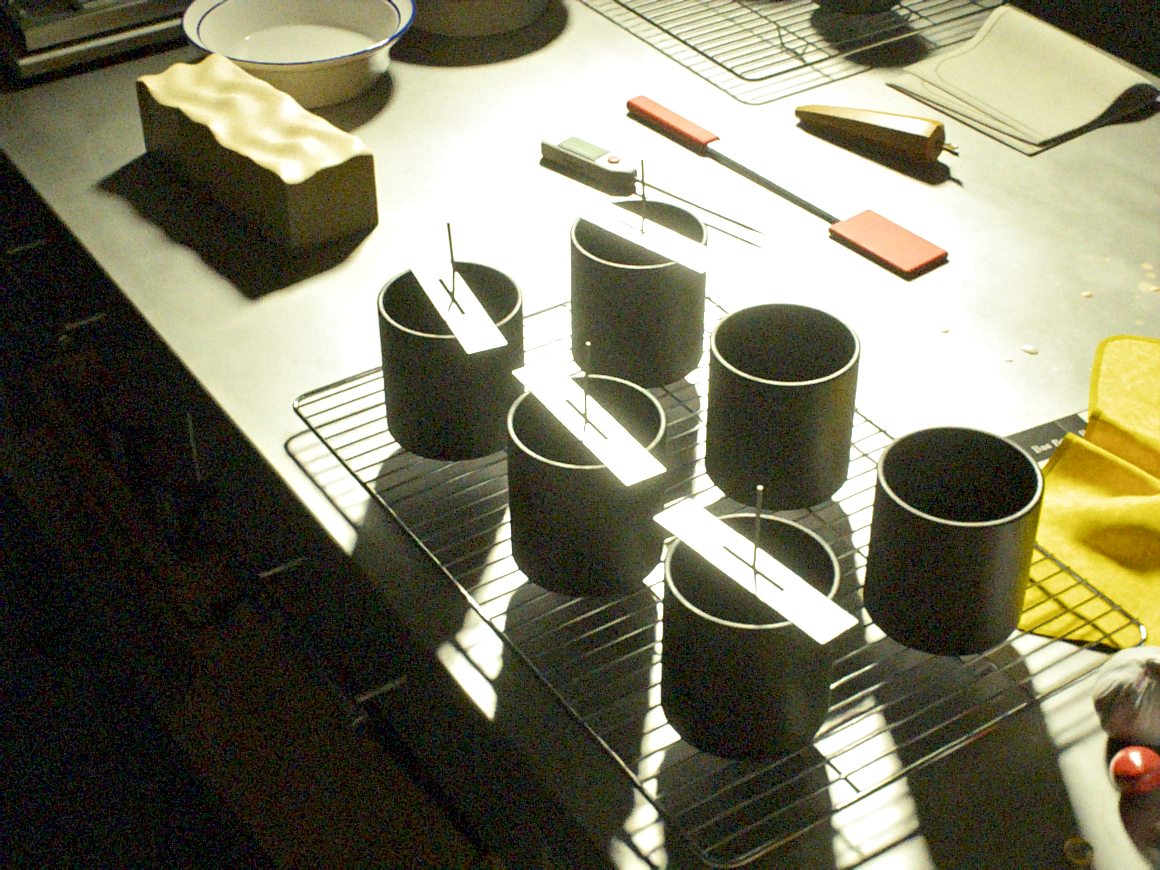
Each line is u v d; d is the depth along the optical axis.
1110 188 1.322
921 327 1.181
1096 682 0.894
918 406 1.113
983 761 0.885
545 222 1.287
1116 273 1.232
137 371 1.368
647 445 0.965
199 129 1.286
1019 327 1.181
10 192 1.391
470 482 1.058
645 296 1.057
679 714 0.863
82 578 1.919
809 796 0.844
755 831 0.851
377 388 1.131
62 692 2.196
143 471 2.006
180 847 2.007
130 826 2.030
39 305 1.392
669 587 0.832
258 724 1.551
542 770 0.882
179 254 1.257
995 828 0.852
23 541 2.156
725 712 0.842
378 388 1.131
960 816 0.858
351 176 1.251
